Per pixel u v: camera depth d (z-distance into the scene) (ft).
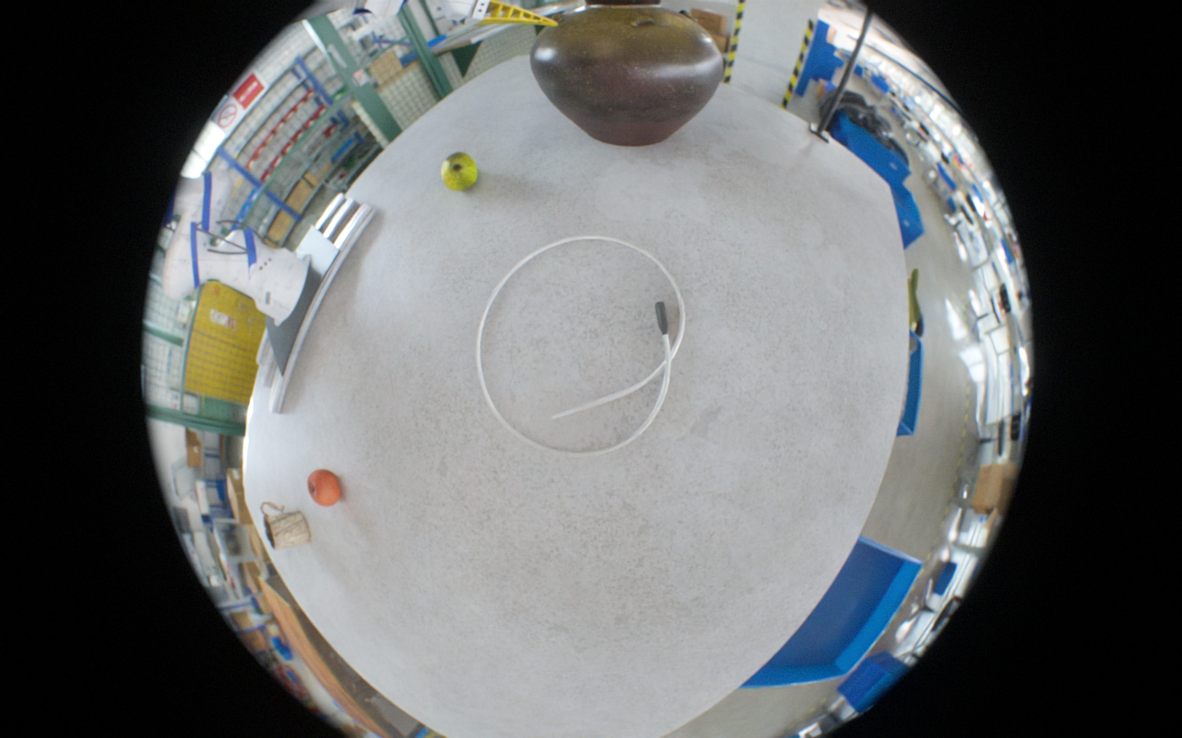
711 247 1.077
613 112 0.908
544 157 1.298
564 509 0.912
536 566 0.866
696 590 0.779
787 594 0.700
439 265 1.196
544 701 0.642
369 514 0.958
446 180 1.143
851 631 0.789
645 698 0.614
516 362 1.047
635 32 0.531
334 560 0.898
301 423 1.116
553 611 0.810
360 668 0.627
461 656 0.744
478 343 1.063
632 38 0.550
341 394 1.114
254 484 1.075
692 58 0.602
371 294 1.224
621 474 0.923
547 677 0.701
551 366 1.030
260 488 1.058
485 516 0.927
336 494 0.927
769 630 0.655
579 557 0.864
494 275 1.143
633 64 0.638
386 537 0.926
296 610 0.912
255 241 0.736
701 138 1.252
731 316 1.004
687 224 1.112
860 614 0.837
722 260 1.059
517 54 4.335
